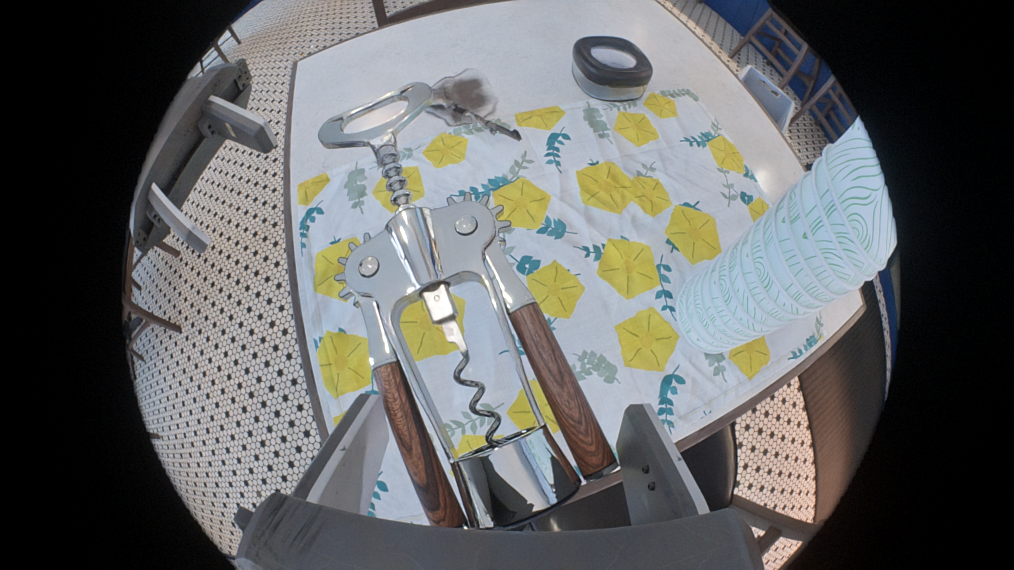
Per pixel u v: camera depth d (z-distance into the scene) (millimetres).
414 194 382
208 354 1043
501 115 419
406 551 51
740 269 234
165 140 108
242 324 1083
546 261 360
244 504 881
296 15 1755
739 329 266
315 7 1766
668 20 521
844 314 351
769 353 335
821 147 1434
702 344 327
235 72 140
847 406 1000
